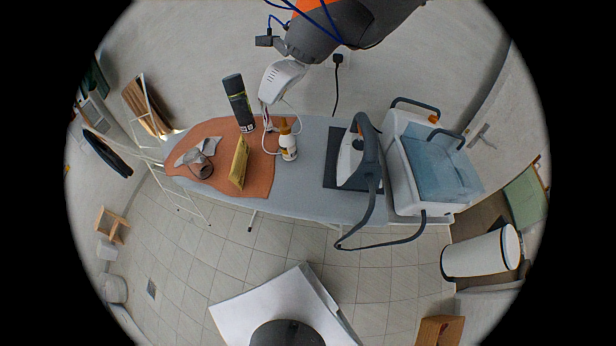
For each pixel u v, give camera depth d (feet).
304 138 1.403
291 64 0.791
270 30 0.631
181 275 2.482
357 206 0.949
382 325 1.838
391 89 1.364
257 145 1.360
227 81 0.974
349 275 2.792
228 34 1.025
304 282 1.100
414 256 2.831
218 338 1.545
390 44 0.938
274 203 0.984
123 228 2.873
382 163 1.372
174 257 2.778
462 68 0.752
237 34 1.039
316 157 1.240
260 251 3.218
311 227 3.625
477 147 1.131
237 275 2.772
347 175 0.917
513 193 2.401
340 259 3.063
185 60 1.231
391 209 1.061
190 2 0.532
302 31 0.501
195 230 3.436
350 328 1.206
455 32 0.489
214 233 3.441
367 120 0.865
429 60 0.899
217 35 1.014
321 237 3.447
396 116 1.124
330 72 1.385
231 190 1.048
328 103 1.750
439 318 1.315
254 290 1.030
